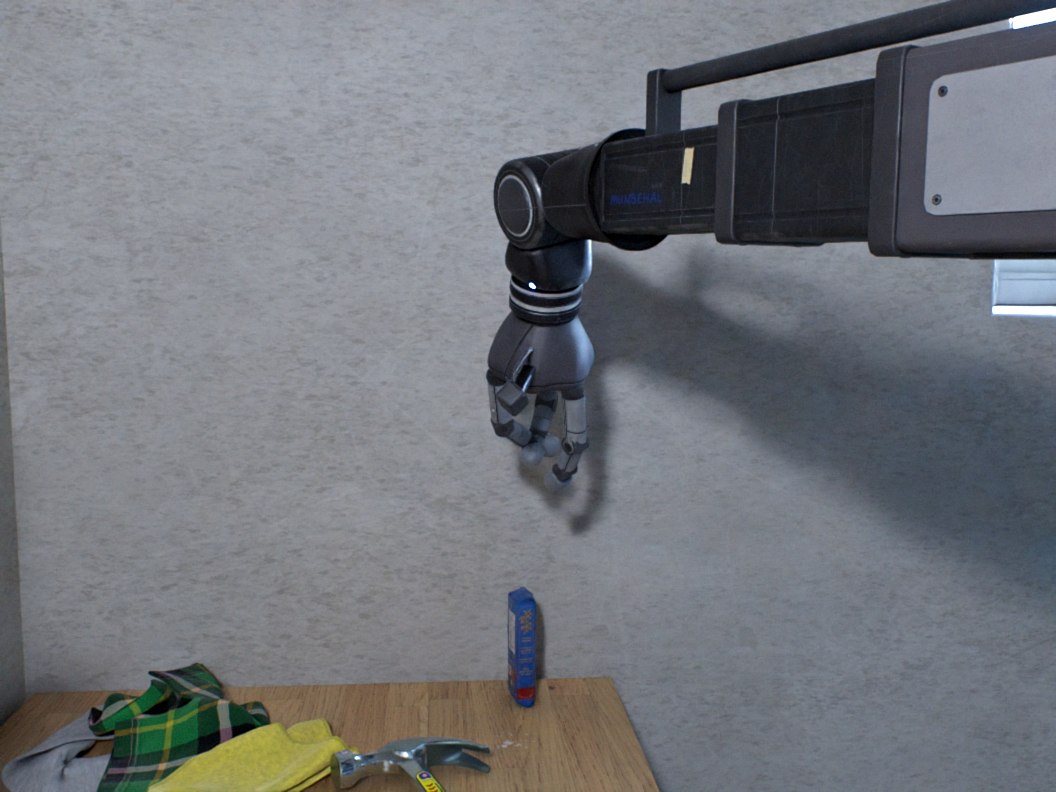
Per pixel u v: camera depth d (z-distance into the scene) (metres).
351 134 1.013
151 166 0.999
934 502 1.117
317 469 1.050
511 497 1.072
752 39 1.038
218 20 0.989
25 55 0.977
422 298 1.039
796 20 1.040
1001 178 0.416
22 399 1.015
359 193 1.021
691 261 1.060
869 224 0.472
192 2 0.985
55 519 1.032
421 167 1.023
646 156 0.632
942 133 0.438
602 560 1.090
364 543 1.064
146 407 1.027
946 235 0.440
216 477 1.042
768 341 1.078
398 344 1.042
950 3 0.476
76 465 1.027
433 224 1.031
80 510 1.033
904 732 1.147
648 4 1.025
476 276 1.041
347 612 1.071
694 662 1.113
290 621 1.067
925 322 1.091
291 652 1.071
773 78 1.045
